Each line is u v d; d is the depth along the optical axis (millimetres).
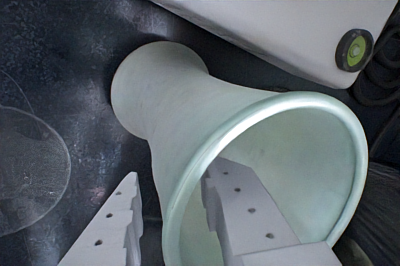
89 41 168
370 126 304
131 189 99
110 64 177
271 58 169
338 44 162
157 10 177
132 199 95
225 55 207
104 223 85
